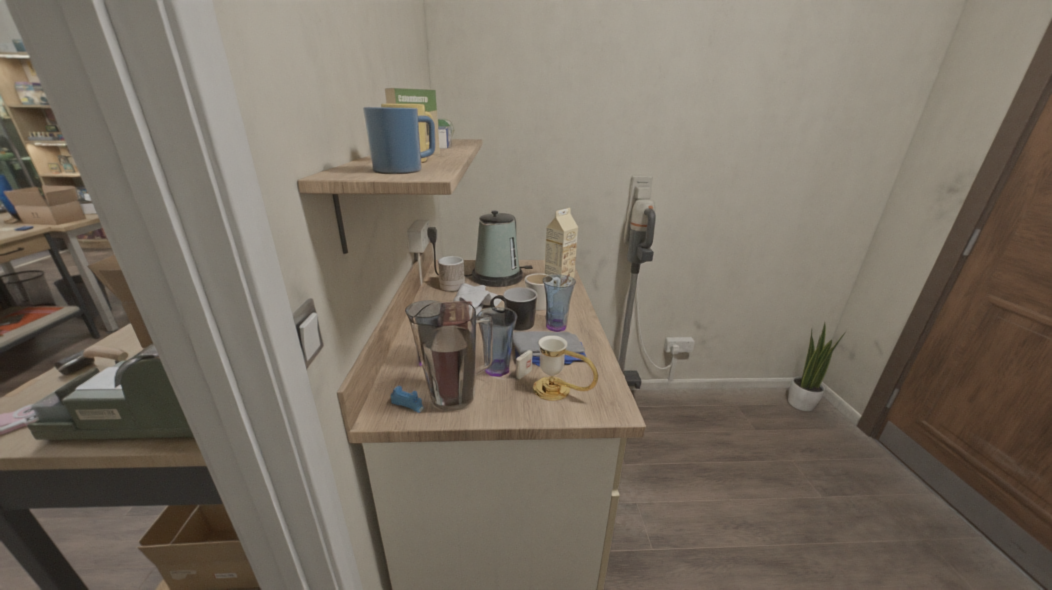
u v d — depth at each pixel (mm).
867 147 1793
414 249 1254
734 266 2010
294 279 572
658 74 1631
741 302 2100
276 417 543
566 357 966
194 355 496
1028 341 1385
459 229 1865
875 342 1966
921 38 1619
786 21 1573
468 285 1310
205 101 388
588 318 1177
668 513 1590
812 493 1687
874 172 1842
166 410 715
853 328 2091
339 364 726
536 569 965
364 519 852
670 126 1717
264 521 610
